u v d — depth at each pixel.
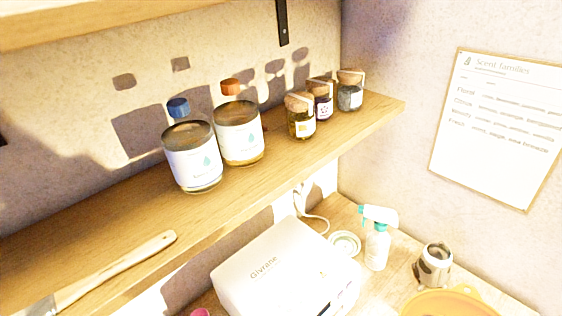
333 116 0.660
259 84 0.664
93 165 0.495
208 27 0.535
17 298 0.365
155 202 0.483
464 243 0.794
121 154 0.519
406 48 0.670
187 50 0.526
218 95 0.604
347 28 0.759
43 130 0.431
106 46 0.442
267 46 0.639
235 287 0.657
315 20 0.702
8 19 0.207
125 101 0.490
